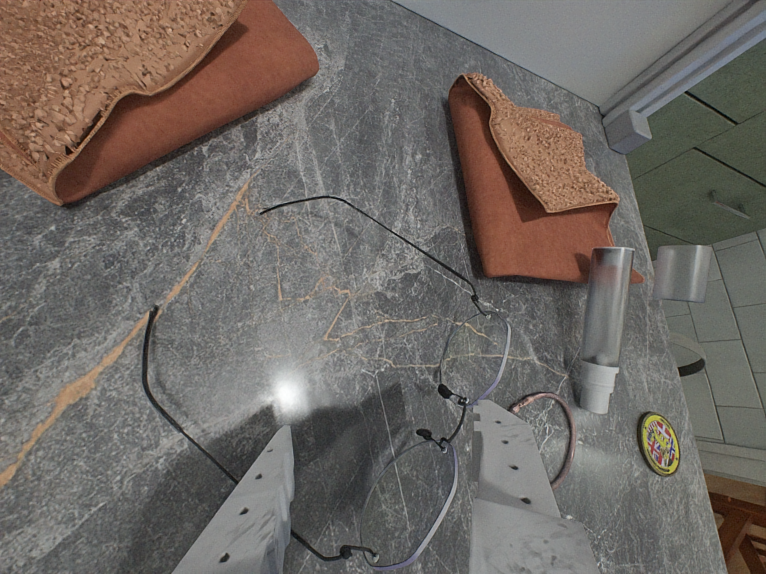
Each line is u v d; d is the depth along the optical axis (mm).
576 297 240
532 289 225
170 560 116
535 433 190
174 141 148
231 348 144
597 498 193
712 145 648
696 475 231
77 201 138
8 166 132
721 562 215
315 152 192
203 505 124
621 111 317
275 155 181
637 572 188
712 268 1025
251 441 136
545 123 272
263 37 170
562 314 229
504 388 192
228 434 134
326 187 187
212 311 145
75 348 124
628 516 198
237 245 158
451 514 158
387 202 201
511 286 219
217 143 170
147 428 125
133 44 130
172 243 147
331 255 175
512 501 63
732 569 1202
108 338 128
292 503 135
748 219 875
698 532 215
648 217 908
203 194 159
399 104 231
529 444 82
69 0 123
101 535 111
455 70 268
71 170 127
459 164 236
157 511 118
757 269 928
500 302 211
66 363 121
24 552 104
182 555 117
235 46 160
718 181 745
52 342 122
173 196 154
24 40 139
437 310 190
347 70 222
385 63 238
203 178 162
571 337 225
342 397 155
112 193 144
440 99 250
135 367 129
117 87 121
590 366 197
